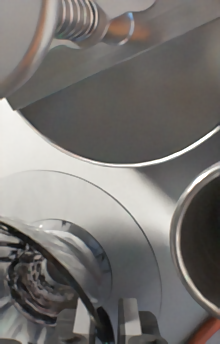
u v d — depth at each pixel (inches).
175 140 7.80
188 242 5.45
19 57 3.73
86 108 8.14
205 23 7.20
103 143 8.17
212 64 7.39
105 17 6.16
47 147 10.65
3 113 10.80
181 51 7.49
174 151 7.84
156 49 7.60
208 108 7.54
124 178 10.26
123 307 7.31
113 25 6.75
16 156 10.92
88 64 7.85
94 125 8.15
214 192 6.05
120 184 10.31
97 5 6.16
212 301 5.28
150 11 7.39
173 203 10.04
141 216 10.31
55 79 8.07
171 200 10.04
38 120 8.44
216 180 5.46
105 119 8.08
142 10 6.01
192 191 5.04
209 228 6.09
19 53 3.73
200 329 10.20
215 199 6.27
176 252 5.23
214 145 9.56
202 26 7.33
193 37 7.40
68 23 5.45
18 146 10.85
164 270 10.40
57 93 8.24
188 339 10.55
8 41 3.73
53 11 3.63
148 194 10.17
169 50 7.54
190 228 5.50
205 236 5.93
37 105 8.39
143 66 7.71
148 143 7.94
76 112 8.20
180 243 5.24
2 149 10.99
